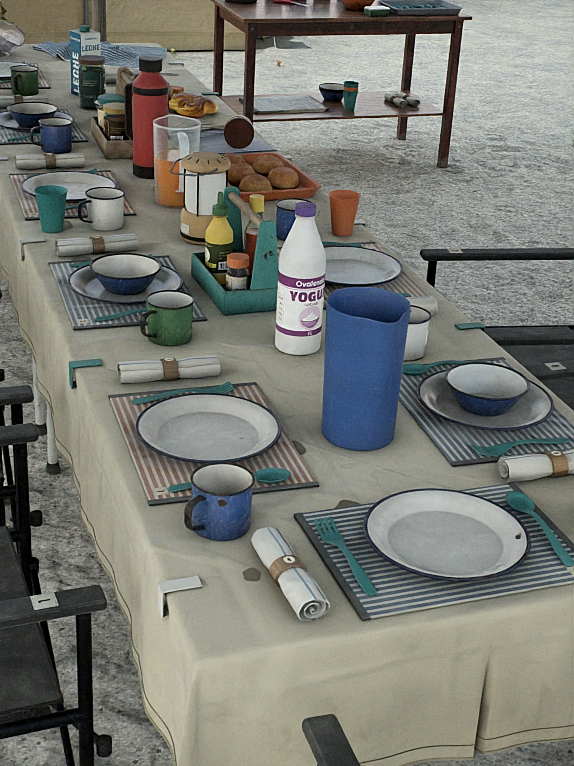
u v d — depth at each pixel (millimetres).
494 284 4716
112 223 2886
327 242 2838
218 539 1753
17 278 2891
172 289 2536
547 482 1953
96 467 2070
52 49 4596
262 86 7466
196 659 1526
